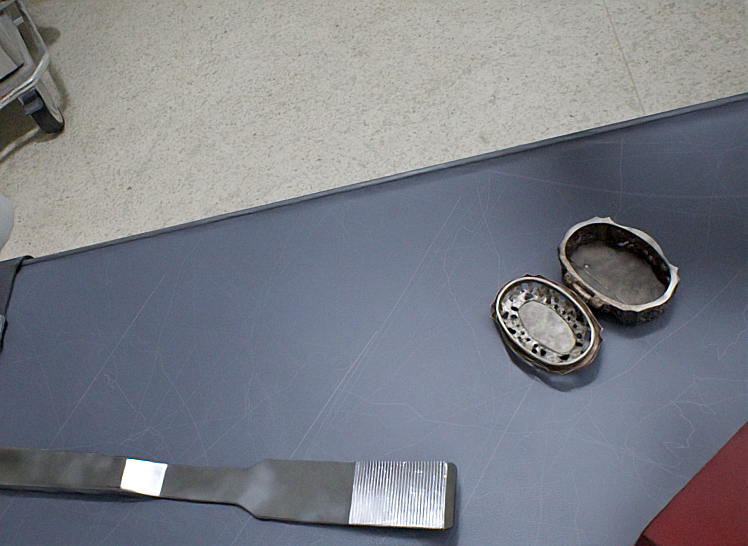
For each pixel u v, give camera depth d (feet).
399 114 5.229
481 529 0.887
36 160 6.525
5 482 1.137
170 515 1.045
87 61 7.042
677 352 0.907
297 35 6.095
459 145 4.891
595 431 0.896
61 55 7.267
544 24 5.166
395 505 0.909
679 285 0.948
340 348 1.083
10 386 1.285
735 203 0.977
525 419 0.934
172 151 5.918
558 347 0.944
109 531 1.069
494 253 1.070
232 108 5.921
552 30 5.111
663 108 4.469
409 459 0.962
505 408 0.950
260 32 6.296
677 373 0.895
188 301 1.234
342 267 1.156
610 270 0.988
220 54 6.342
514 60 5.097
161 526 1.042
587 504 0.858
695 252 0.963
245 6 6.568
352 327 1.093
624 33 4.870
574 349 0.932
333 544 0.942
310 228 1.224
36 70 6.072
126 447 1.131
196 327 1.200
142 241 1.371
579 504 0.861
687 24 4.722
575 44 4.973
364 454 0.987
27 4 7.890
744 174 0.994
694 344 0.905
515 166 1.140
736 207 0.974
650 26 4.821
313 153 5.339
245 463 1.044
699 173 1.020
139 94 6.471
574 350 0.931
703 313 0.920
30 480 1.121
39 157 6.531
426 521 0.878
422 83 5.302
